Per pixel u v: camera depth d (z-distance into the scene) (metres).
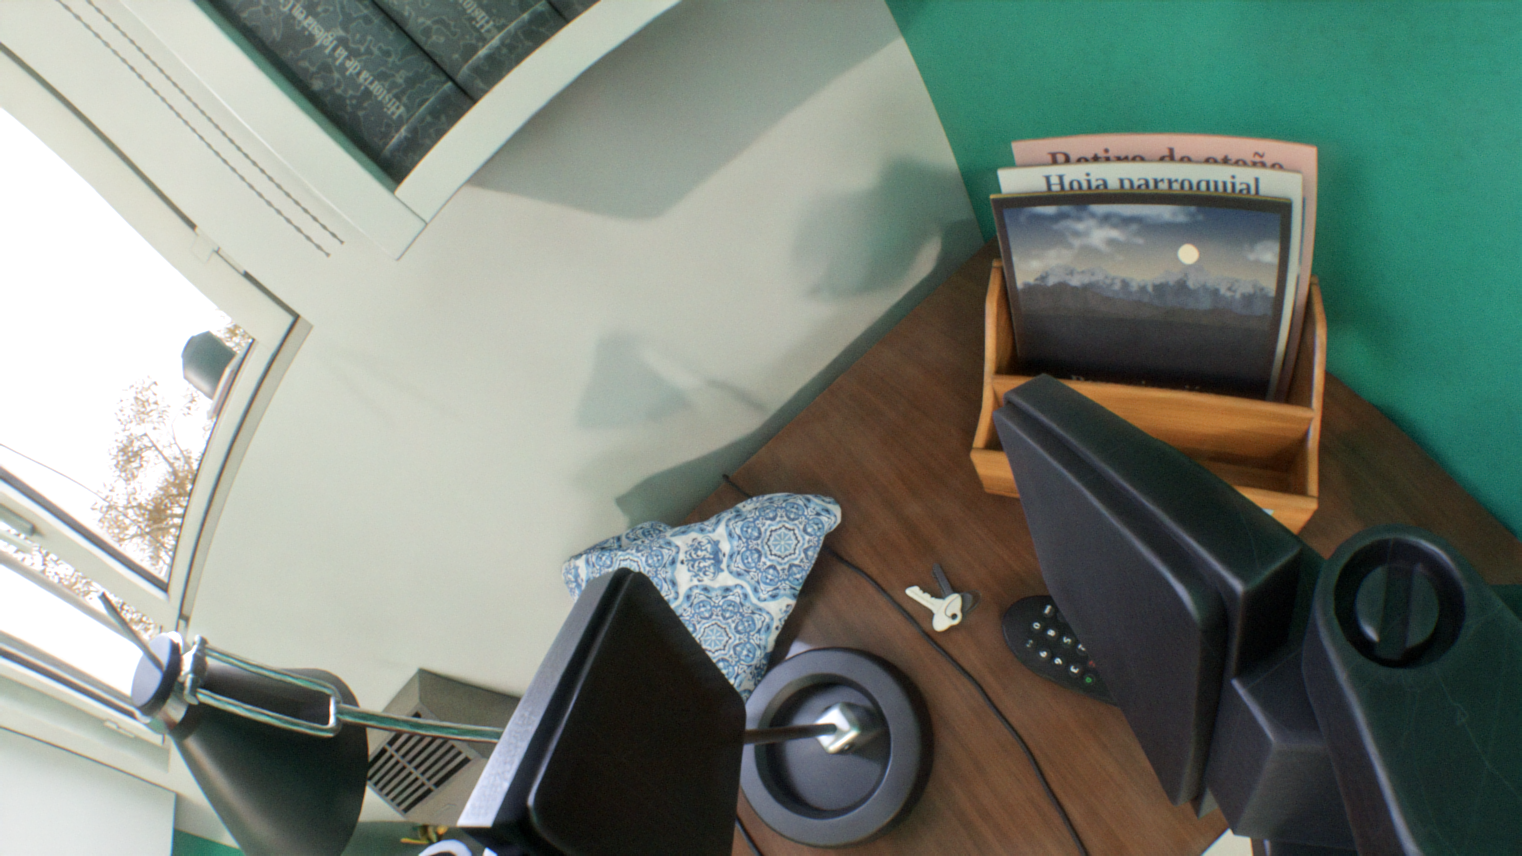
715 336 0.579
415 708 0.596
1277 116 0.185
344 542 0.484
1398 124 0.097
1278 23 0.130
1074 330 0.333
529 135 0.374
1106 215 0.260
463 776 0.620
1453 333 0.123
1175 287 0.262
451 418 0.482
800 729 0.290
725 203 0.494
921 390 0.476
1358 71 0.101
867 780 0.318
